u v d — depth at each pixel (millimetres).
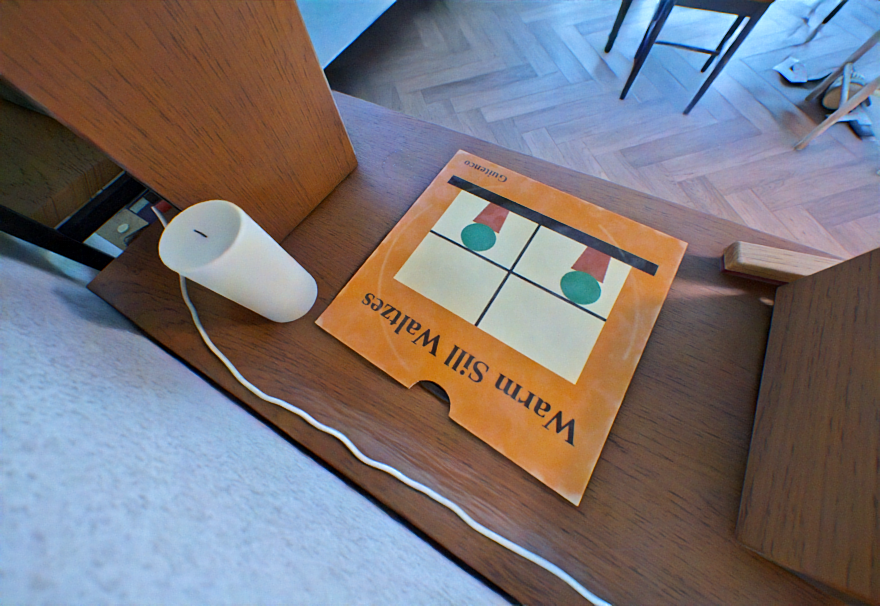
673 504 246
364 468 271
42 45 164
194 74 222
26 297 270
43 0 157
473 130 1566
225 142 263
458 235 356
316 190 376
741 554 231
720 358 288
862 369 200
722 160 1381
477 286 328
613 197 371
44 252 453
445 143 427
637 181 1365
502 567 237
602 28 1843
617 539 239
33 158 396
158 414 210
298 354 318
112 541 112
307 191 365
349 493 260
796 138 1403
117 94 196
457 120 1604
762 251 297
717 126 1465
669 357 292
